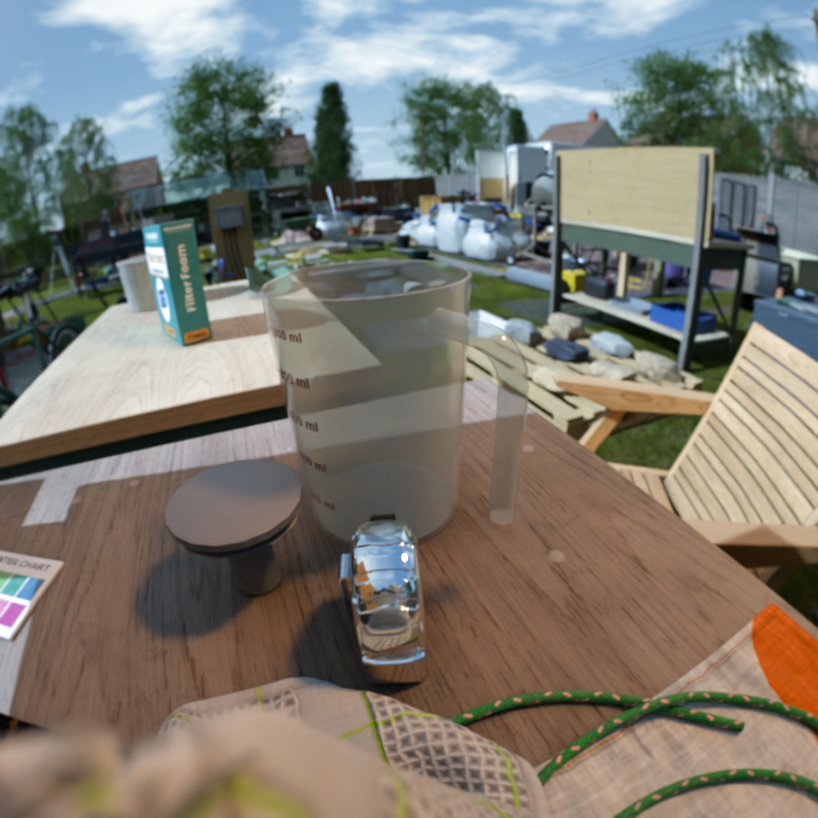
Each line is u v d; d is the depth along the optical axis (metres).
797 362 0.821
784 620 0.181
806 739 0.120
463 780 0.132
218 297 0.996
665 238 2.540
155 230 0.601
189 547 0.191
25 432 0.428
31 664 0.176
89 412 0.466
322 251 9.051
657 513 0.275
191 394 0.492
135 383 0.538
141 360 0.622
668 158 2.314
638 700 0.159
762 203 6.548
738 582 0.212
